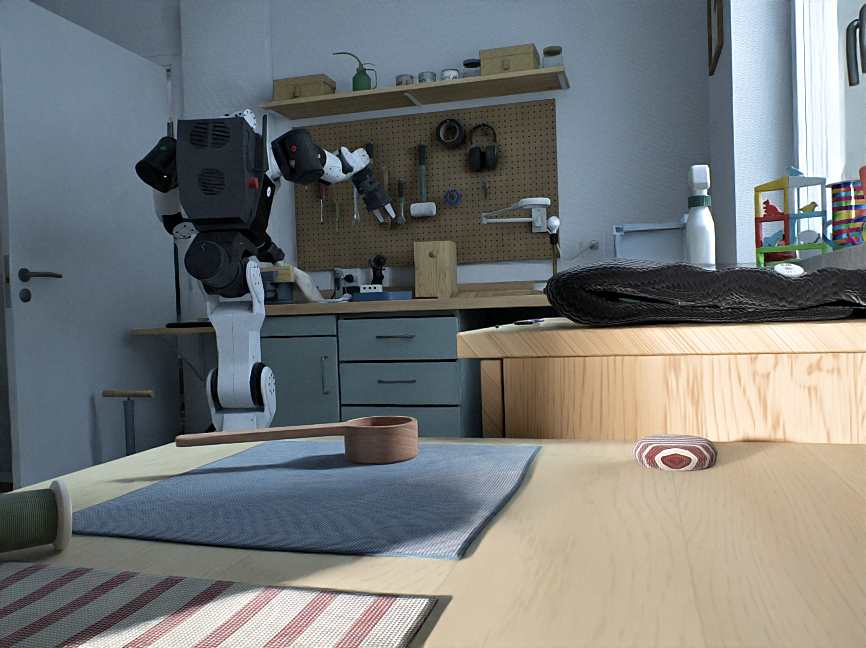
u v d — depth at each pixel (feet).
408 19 10.463
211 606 0.833
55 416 9.149
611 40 9.710
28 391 8.756
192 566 0.980
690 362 1.861
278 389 8.975
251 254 7.525
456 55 10.289
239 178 6.877
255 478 1.482
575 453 1.638
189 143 6.894
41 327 8.973
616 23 9.686
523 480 1.401
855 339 1.757
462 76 10.275
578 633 0.741
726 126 7.708
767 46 7.047
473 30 10.212
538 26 9.965
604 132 9.772
